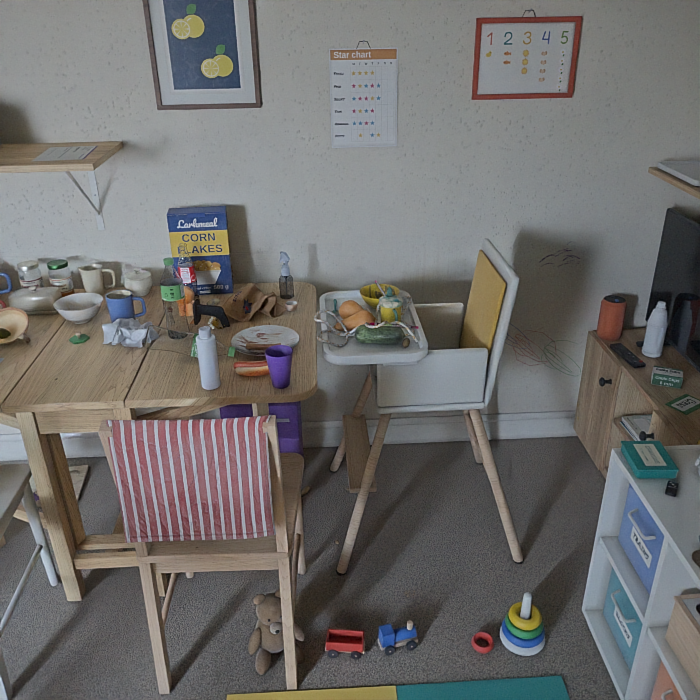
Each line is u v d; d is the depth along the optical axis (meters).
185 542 1.719
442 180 2.390
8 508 1.852
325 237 2.460
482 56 2.208
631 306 2.650
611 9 2.173
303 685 1.865
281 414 2.516
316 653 1.956
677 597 1.513
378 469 2.711
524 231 2.490
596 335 2.618
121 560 2.087
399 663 1.922
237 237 2.443
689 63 2.259
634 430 2.381
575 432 2.886
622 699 1.751
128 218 2.391
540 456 2.772
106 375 1.890
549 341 2.700
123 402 1.772
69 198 2.350
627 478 1.673
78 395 1.796
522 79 2.247
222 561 1.718
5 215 2.364
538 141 2.347
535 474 2.669
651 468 1.636
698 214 2.496
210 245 2.316
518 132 2.330
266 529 1.570
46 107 2.215
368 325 1.984
